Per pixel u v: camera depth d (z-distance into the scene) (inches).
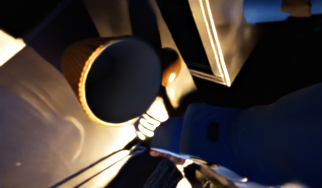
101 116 7.40
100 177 13.59
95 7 9.56
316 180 4.77
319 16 52.69
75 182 12.17
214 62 21.59
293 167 5.11
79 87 5.92
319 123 4.50
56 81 9.34
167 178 17.41
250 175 6.65
